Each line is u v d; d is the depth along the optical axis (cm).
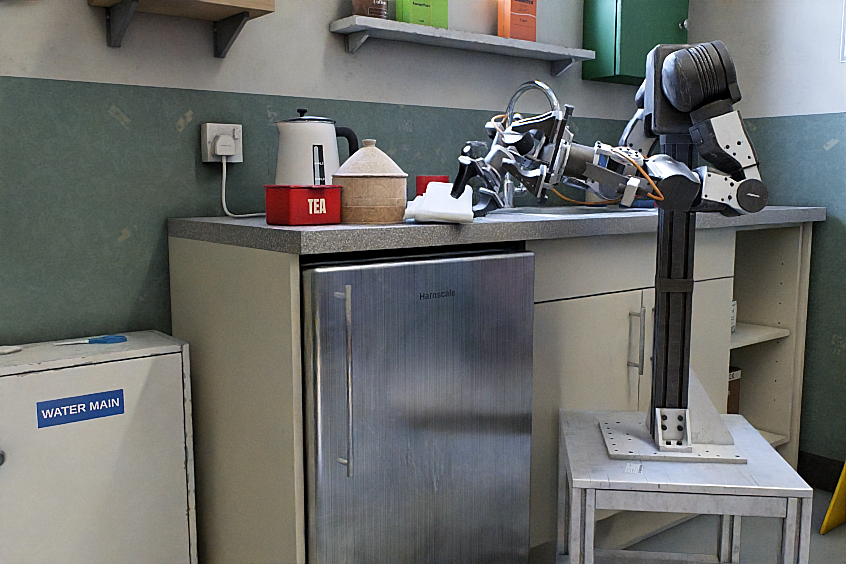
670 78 135.5
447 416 160.8
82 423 156.0
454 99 231.3
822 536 227.2
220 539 173.6
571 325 187.4
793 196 261.1
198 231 169.4
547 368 183.8
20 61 161.1
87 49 168.6
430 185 173.3
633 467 147.9
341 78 207.4
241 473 162.5
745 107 271.5
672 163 135.7
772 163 265.7
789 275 257.3
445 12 214.8
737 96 133.9
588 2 258.5
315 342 140.4
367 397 148.1
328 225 152.8
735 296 272.6
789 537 139.1
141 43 175.3
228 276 159.7
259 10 173.2
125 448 161.7
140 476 164.2
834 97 248.6
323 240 138.8
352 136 186.1
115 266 176.8
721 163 138.1
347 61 207.9
